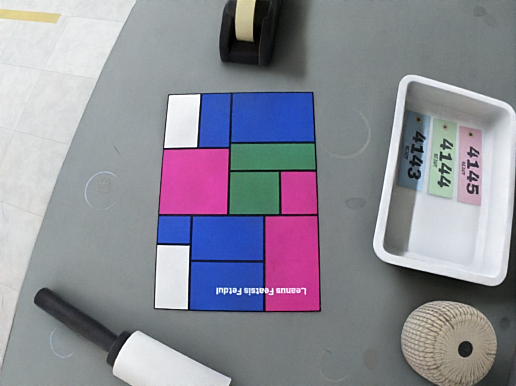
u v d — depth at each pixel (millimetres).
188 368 297
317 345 334
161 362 294
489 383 316
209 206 370
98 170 384
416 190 366
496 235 328
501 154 351
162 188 376
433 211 360
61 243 364
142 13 437
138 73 413
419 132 381
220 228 364
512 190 326
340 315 340
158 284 351
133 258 359
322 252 356
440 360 261
